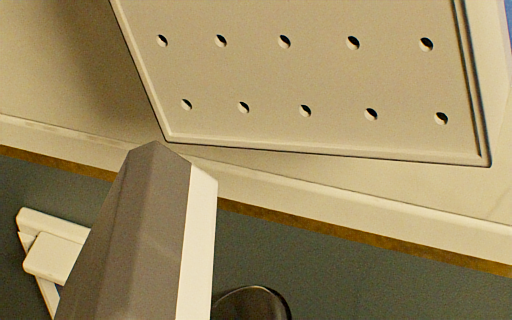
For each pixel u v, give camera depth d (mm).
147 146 92
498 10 254
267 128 286
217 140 298
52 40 438
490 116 251
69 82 452
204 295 79
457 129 253
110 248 79
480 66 241
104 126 461
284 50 264
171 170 90
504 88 263
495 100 255
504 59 262
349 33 250
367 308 459
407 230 412
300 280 468
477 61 238
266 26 261
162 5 273
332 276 455
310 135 280
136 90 434
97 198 502
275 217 446
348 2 243
